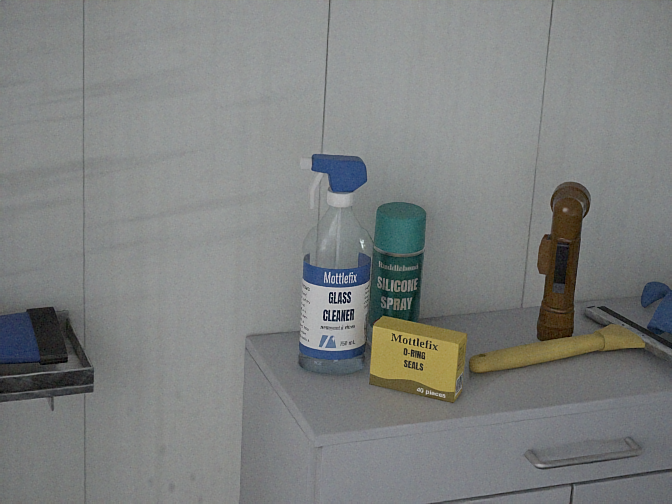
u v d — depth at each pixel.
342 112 2.134
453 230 2.256
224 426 2.250
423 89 2.161
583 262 2.348
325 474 1.989
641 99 2.279
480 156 2.227
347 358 2.103
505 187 2.258
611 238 2.348
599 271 2.363
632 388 2.122
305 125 2.124
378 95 2.142
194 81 2.051
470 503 2.079
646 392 2.114
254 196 2.137
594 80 2.242
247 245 2.160
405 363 2.062
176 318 2.165
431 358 2.046
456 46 2.154
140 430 2.210
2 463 2.159
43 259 2.072
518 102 2.216
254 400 2.187
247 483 2.252
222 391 2.229
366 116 2.148
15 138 2.001
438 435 2.024
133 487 2.239
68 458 2.190
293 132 2.122
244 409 2.235
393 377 2.075
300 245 2.186
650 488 2.170
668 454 2.159
